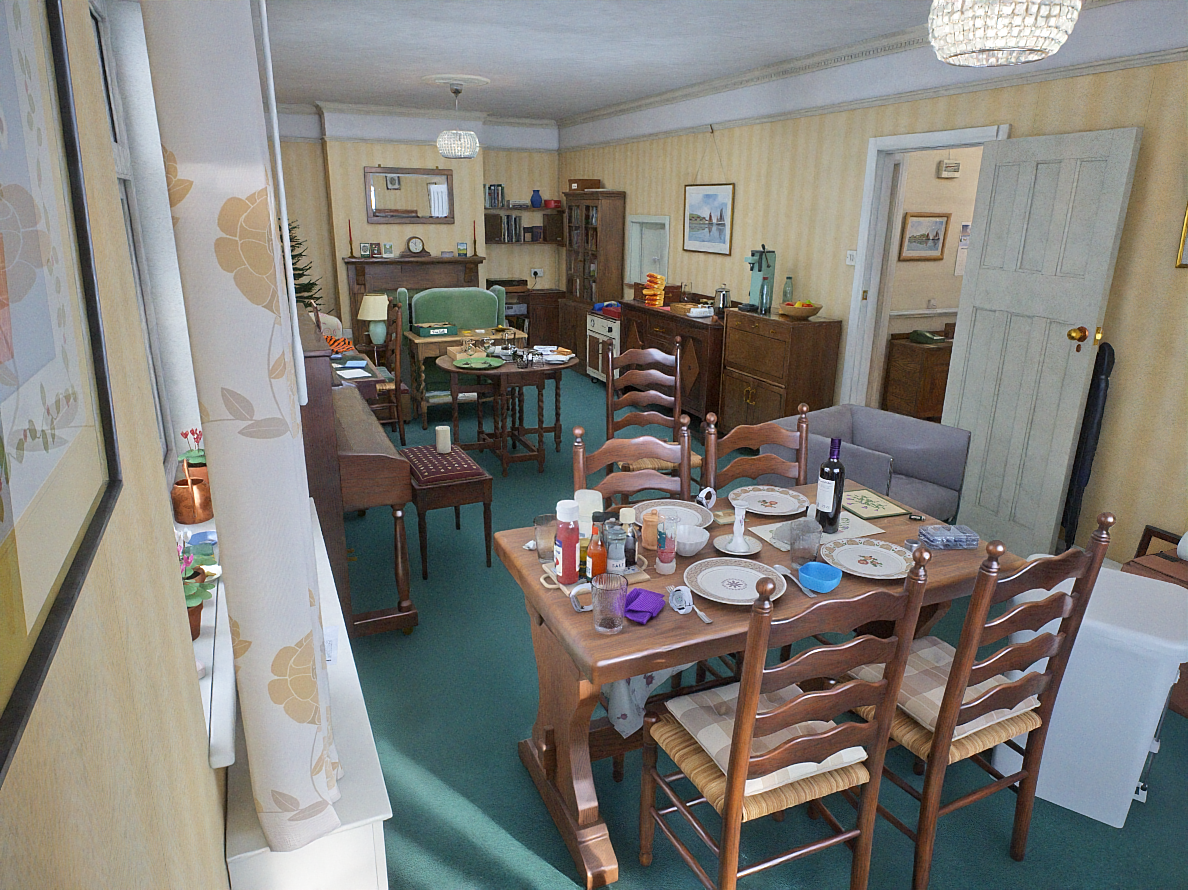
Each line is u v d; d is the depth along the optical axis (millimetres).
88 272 643
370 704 2780
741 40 4565
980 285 3947
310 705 1215
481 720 2703
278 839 1259
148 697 777
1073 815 2318
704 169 6340
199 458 2264
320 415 2819
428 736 2618
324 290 8534
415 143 8136
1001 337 3847
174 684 953
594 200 7665
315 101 7596
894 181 5898
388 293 8451
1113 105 3361
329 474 2892
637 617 1864
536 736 2367
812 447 3557
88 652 568
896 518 2524
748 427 2746
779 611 1928
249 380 1057
